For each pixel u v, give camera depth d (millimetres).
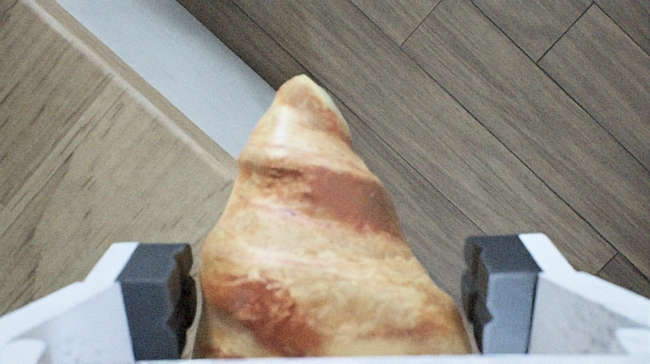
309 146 106
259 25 894
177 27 493
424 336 97
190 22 697
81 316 89
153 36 321
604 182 923
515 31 890
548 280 92
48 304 88
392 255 104
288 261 97
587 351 88
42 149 172
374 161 923
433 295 104
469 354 106
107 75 169
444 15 888
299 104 111
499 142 916
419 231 939
